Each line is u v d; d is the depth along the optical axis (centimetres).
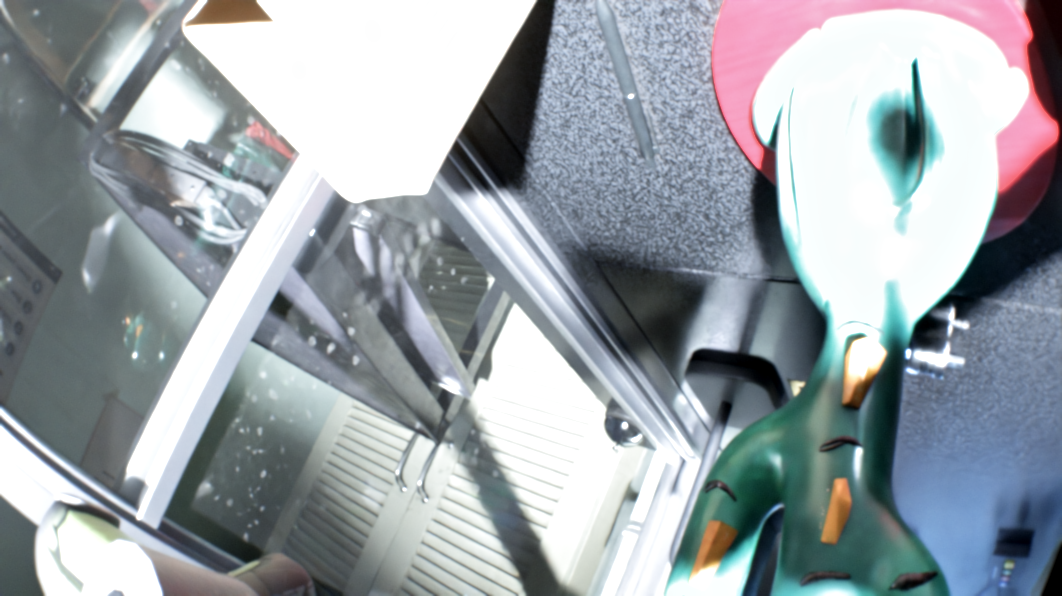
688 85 41.6
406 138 30.7
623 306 71.9
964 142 25.2
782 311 57.2
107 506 38.8
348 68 28.3
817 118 29.6
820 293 29.2
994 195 26.6
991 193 26.2
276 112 34.2
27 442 34.1
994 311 41.3
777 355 63.8
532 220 66.3
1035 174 28.6
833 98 28.8
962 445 58.2
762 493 27.0
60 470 36.1
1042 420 46.5
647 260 61.8
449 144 32.4
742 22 33.7
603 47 42.6
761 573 114.0
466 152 61.8
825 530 22.3
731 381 69.9
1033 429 48.5
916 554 19.9
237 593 6.3
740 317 61.6
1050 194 30.0
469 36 32.9
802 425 25.7
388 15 29.5
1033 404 45.9
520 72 48.8
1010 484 58.4
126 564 5.4
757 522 27.3
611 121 48.4
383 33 29.4
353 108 37.4
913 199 25.2
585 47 43.4
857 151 27.1
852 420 24.2
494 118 55.5
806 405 26.0
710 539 26.1
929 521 77.5
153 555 5.5
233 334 45.7
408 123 30.7
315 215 49.9
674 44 39.4
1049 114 24.8
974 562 81.2
